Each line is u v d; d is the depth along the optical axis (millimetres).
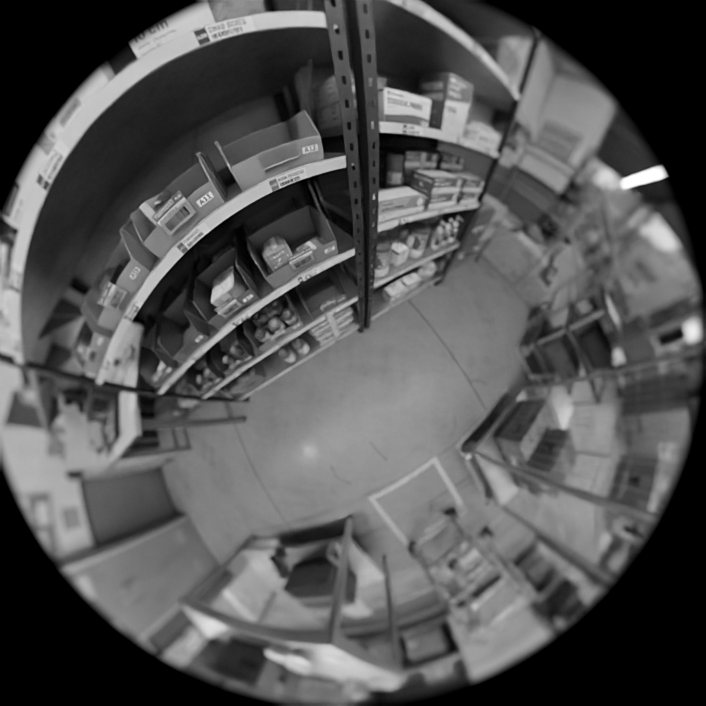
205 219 185
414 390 1030
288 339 747
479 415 870
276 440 1018
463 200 461
